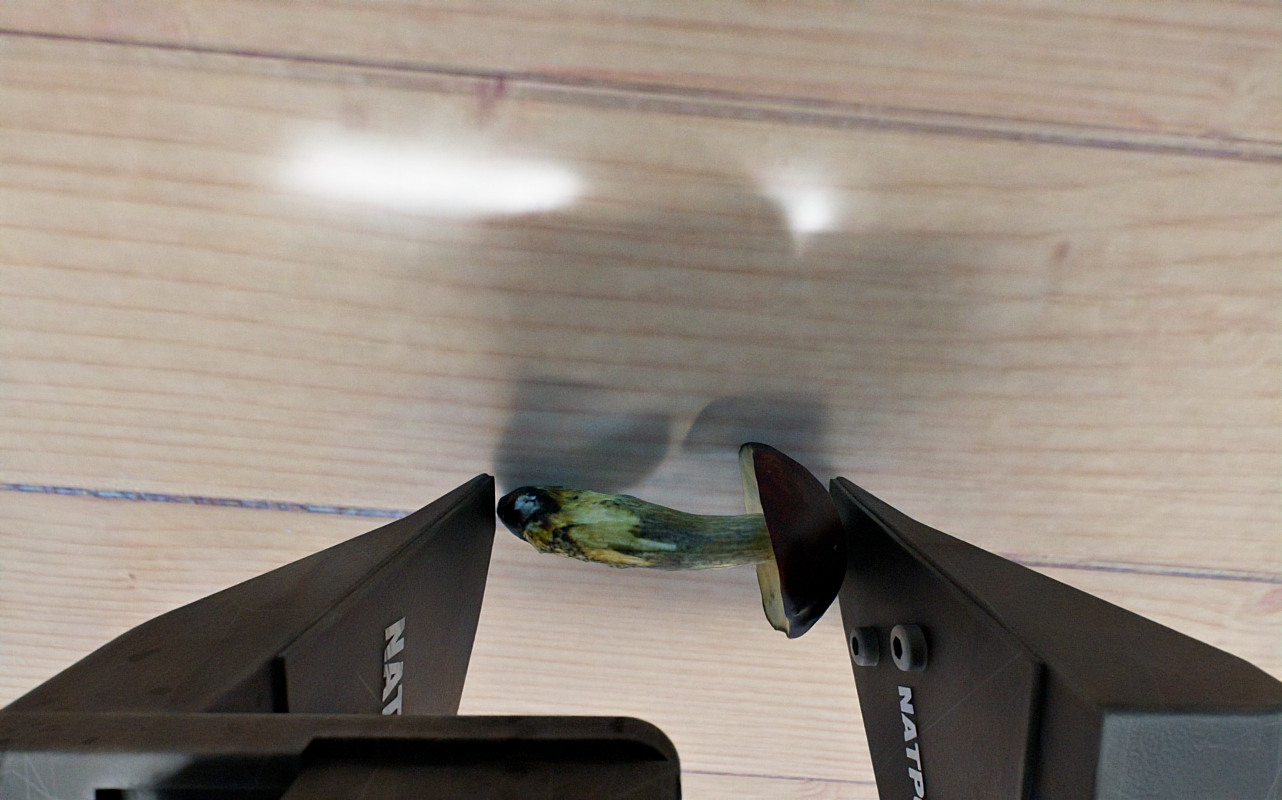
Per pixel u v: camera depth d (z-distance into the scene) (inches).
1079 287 4.60
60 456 5.43
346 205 4.39
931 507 5.58
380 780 2.01
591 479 5.48
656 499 5.57
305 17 3.85
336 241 4.51
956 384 4.99
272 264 4.60
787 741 7.20
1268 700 2.36
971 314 4.71
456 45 3.91
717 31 3.86
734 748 7.28
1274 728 2.32
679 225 4.42
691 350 4.88
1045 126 4.09
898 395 5.05
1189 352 4.84
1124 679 2.48
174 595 6.21
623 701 6.90
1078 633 2.82
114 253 4.57
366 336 4.86
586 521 5.01
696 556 4.67
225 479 5.53
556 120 4.11
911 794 3.75
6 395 5.15
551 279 4.62
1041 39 3.86
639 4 3.80
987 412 5.11
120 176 4.31
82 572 6.08
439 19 3.85
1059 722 2.54
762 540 4.67
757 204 4.35
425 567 3.93
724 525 4.73
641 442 5.29
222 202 4.39
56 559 6.01
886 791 4.10
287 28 3.88
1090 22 3.81
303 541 5.86
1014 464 5.35
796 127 4.11
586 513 5.06
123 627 6.44
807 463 5.37
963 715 3.18
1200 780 2.34
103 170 4.30
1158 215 4.35
